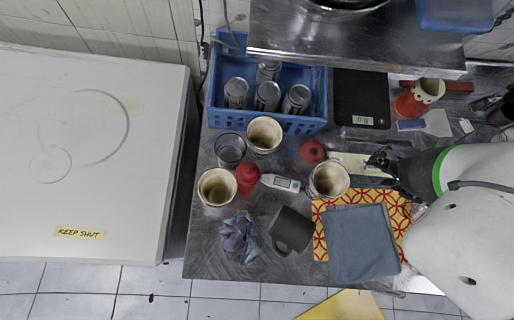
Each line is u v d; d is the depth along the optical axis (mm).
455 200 391
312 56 591
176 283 1532
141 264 771
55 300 1464
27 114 845
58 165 813
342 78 960
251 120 818
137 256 767
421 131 953
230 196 743
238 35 843
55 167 811
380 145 925
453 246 358
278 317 1534
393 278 815
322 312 1549
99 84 891
